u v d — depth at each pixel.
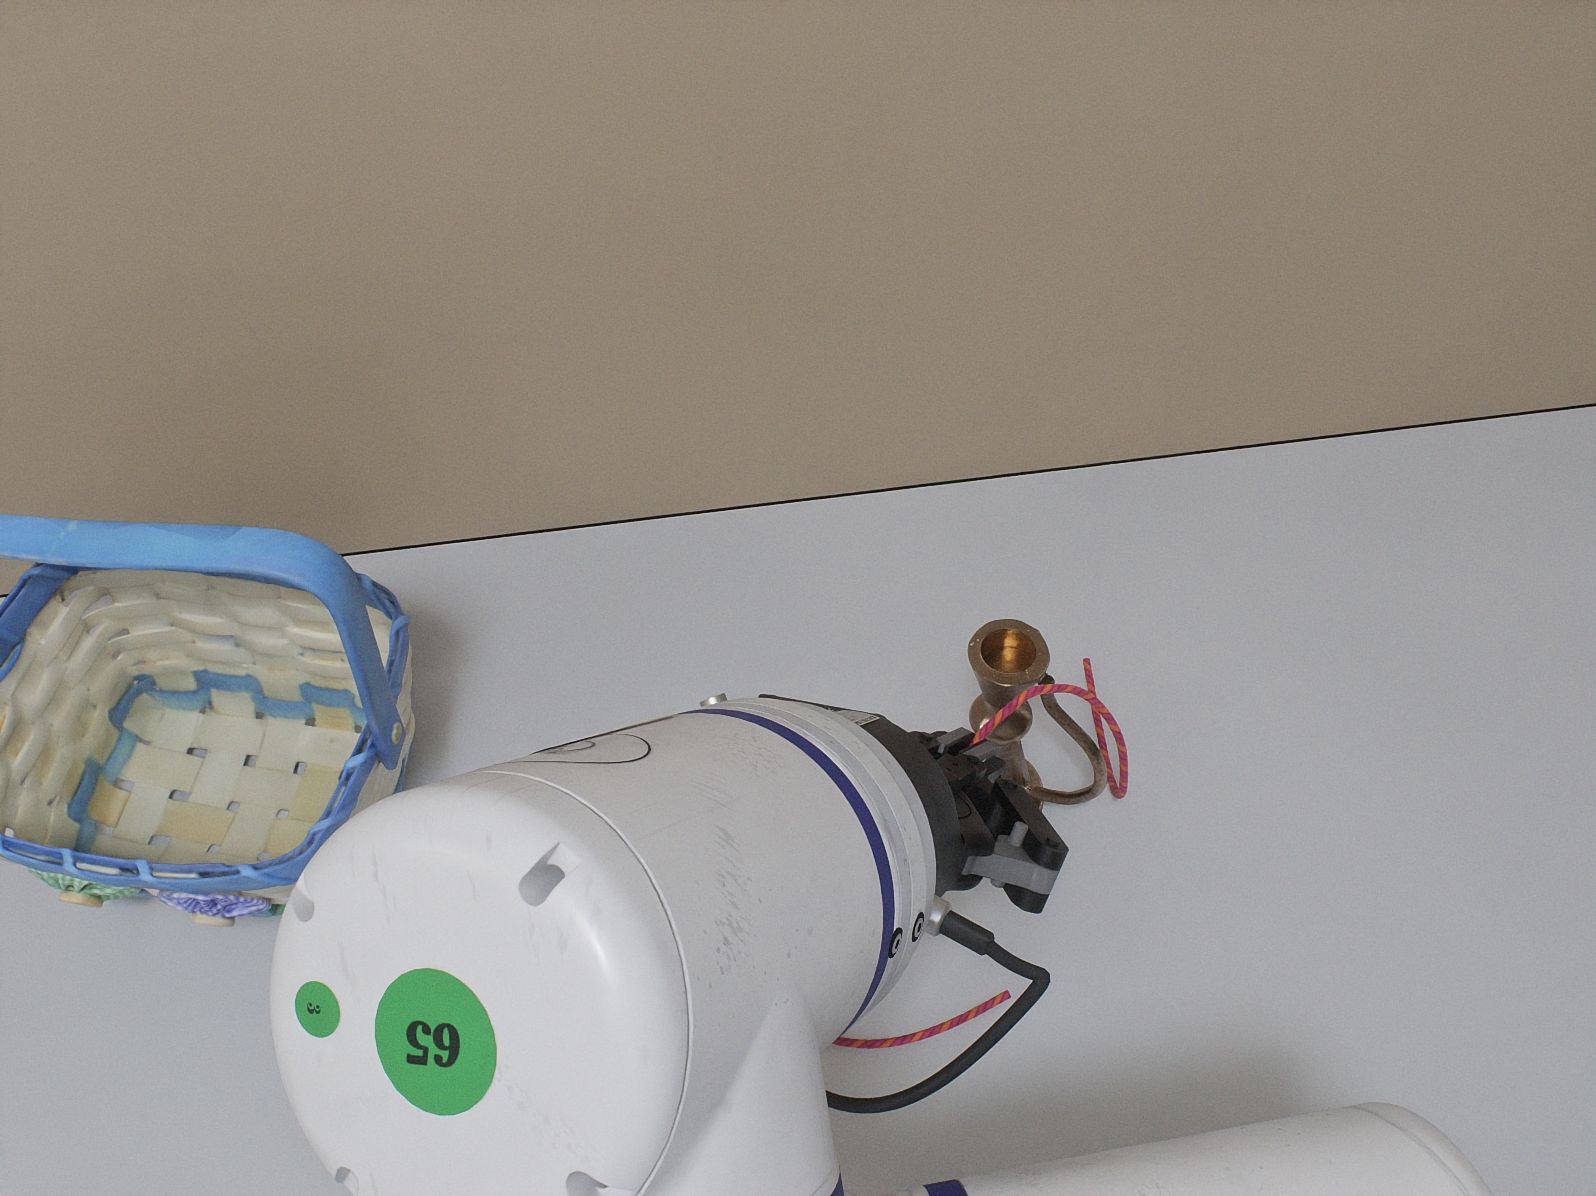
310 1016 0.319
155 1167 0.646
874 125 0.672
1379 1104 0.382
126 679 0.749
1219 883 0.707
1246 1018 0.667
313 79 0.621
